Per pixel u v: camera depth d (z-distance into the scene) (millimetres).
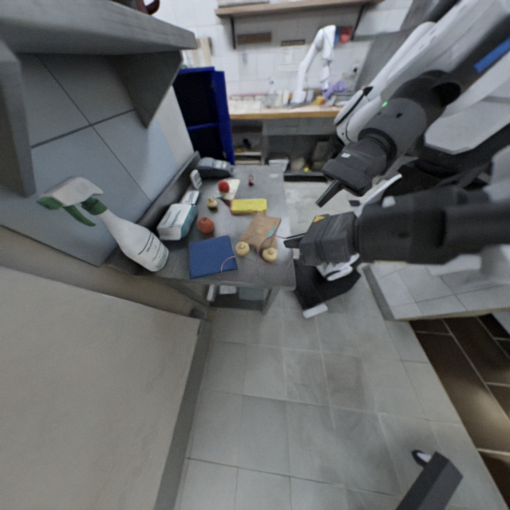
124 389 363
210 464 728
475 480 672
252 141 2136
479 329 1030
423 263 140
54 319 230
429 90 185
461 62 164
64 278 289
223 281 398
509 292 555
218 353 1005
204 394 883
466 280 671
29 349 206
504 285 568
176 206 530
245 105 1627
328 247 191
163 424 535
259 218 529
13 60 114
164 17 1502
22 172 193
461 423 776
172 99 588
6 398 189
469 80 161
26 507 211
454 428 767
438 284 774
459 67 163
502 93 252
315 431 779
